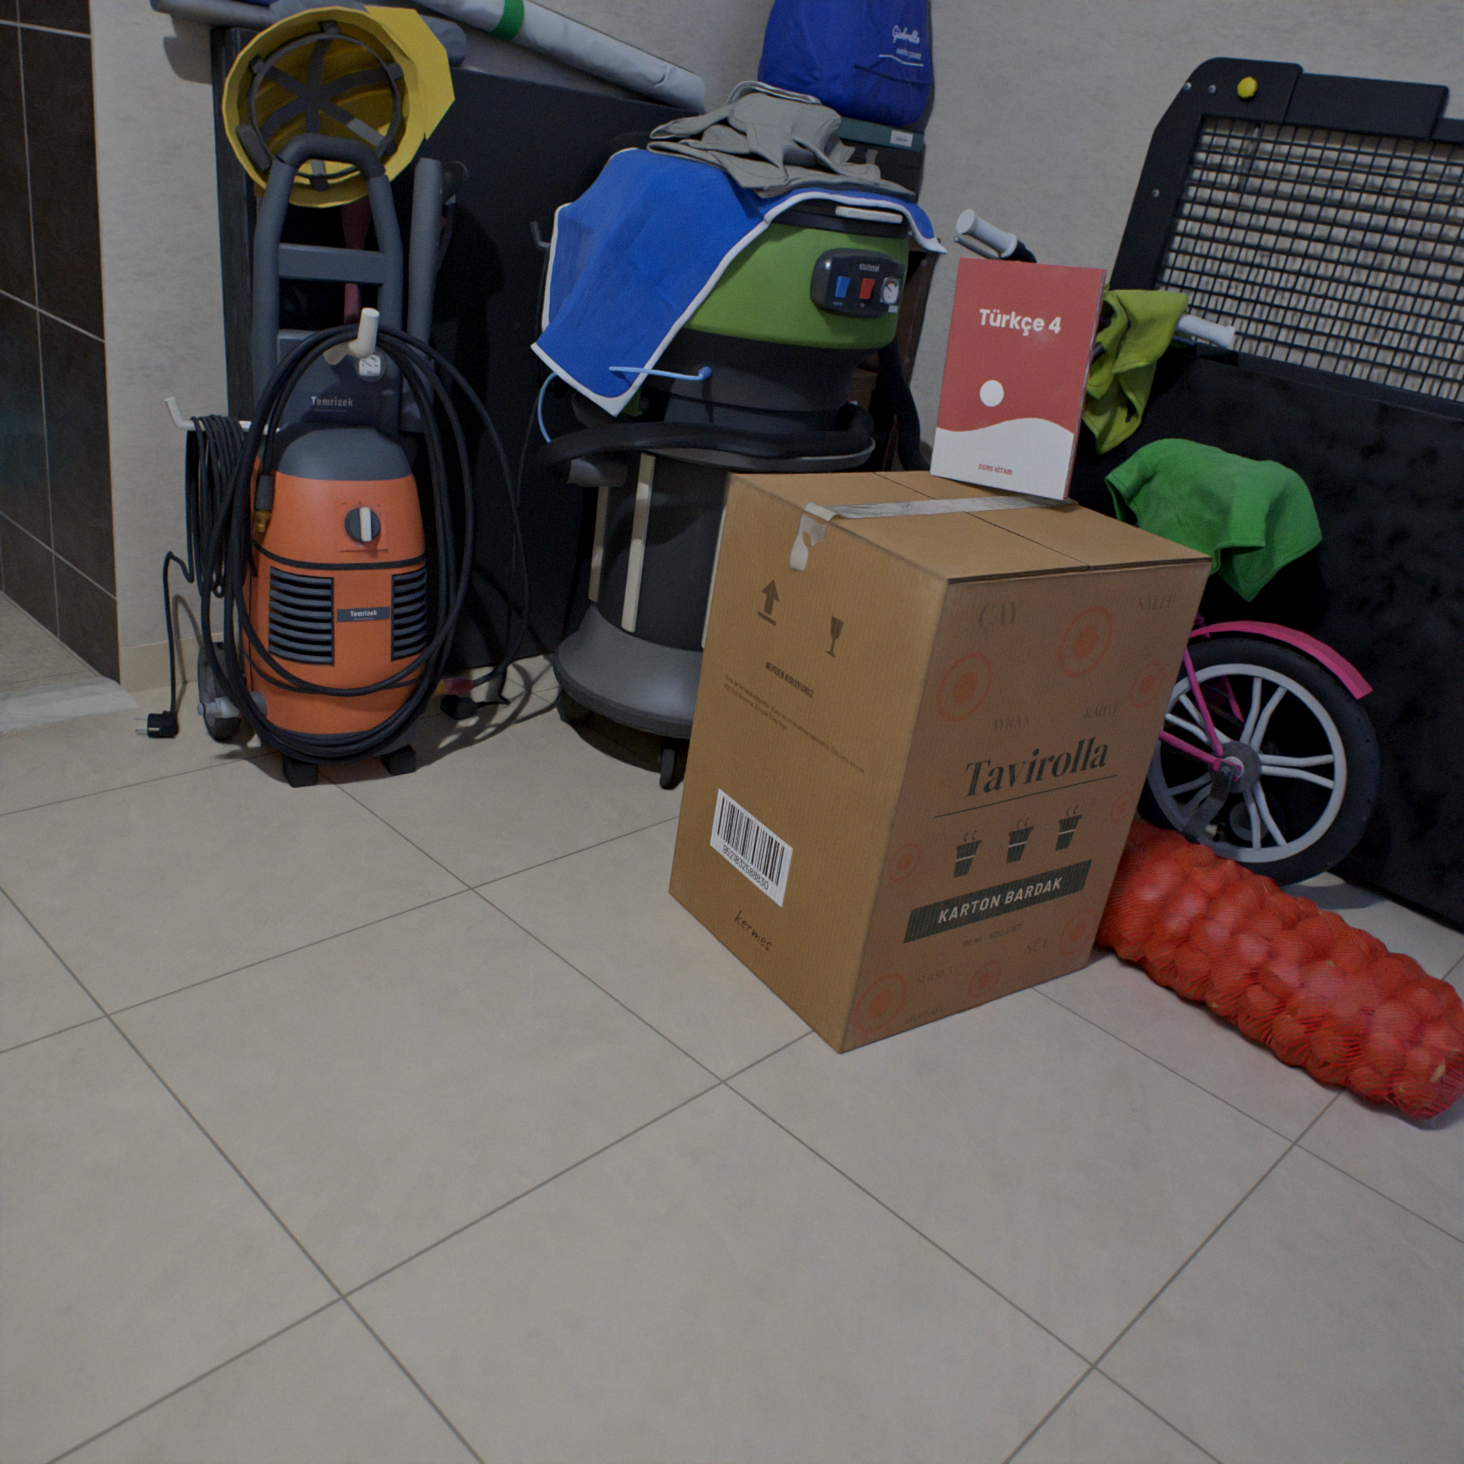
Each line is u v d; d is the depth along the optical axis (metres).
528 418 2.338
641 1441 1.056
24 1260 1.123
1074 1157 1.448
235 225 1.890
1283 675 1.969
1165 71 2.246
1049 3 2.363
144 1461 0.980
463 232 2.130
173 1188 1.218
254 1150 1.276
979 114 2.500
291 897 1.675
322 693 1.862
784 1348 1.159
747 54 2.548
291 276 1.789
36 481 2.200
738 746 1.637
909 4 2.390
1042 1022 1.675
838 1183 1.356
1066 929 1.730
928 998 1.607
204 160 1.898
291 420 1.860
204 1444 0.999
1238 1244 1.363
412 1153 1.304
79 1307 1.090
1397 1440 1.169
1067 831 1.632
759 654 1.577
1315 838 1.982
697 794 1.727
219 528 1.783
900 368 2.217
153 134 1.836
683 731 2.037
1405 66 1.999
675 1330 1.159
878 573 1.387
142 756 1.947
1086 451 2.354
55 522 2.179
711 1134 1.394
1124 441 2.303
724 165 1.694
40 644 2.247
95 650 2.171
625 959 1.662
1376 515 2.042
